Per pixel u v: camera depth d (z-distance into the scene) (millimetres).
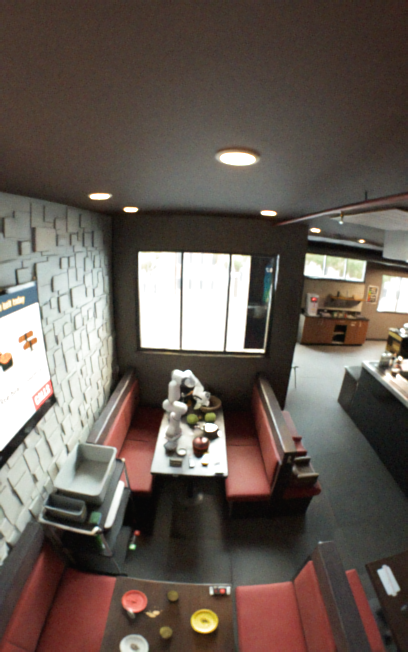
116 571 1590
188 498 2627
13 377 1209
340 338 7701
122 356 3435
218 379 3528
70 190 1326
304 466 2482
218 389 3574
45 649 680
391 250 1267
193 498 2632
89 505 1543
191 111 508
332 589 892
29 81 296
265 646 887
